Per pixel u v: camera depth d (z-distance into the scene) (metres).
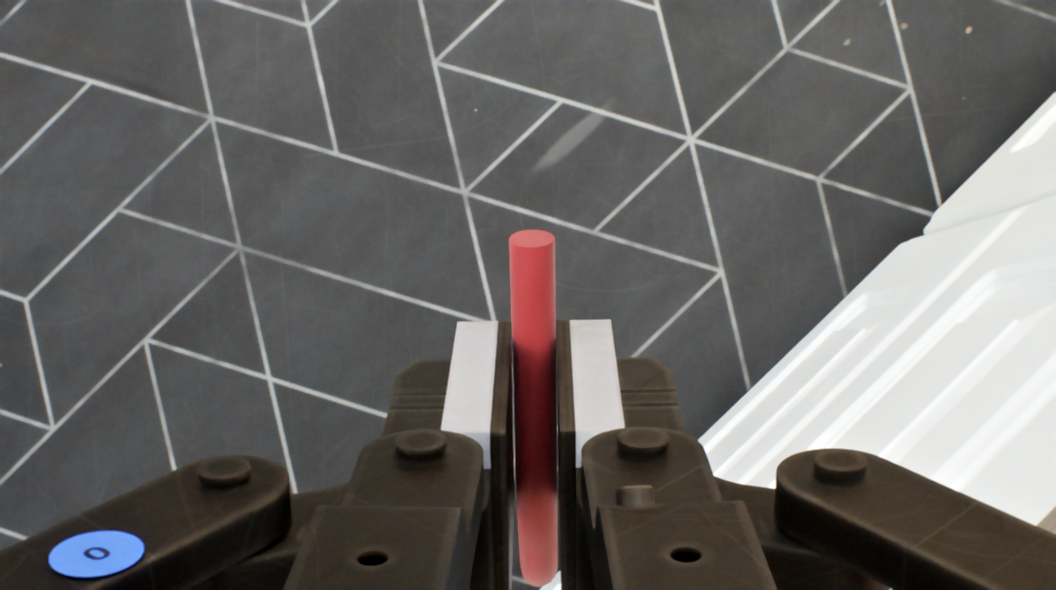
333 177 1.188
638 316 1.178
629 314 1.178
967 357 0.605
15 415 1.189
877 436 0.620
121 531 0.129
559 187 1.183
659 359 1.176
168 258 1.189
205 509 0.133
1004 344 0.584
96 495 1.185
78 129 1.195
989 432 0.496
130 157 1.193
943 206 1.049
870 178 1.176
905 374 0.679
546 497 0.185
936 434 0.540
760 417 0.928
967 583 0.118
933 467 0.506
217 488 0.136
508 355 0.171
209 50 1.194
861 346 0.839
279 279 1.186
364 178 1.187
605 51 1.185
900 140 1.176
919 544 0.124
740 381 1.174
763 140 1.179
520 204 1.183
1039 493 0.396
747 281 1.176
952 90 1.176
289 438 1.182
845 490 0.134
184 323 1.187
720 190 1.179
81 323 1.190
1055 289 0.609
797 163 1.178
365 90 1.189
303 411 1.182
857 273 1.174
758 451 0.824
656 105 1.183
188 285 1.188
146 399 1.186
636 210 1.180
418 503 0.134
